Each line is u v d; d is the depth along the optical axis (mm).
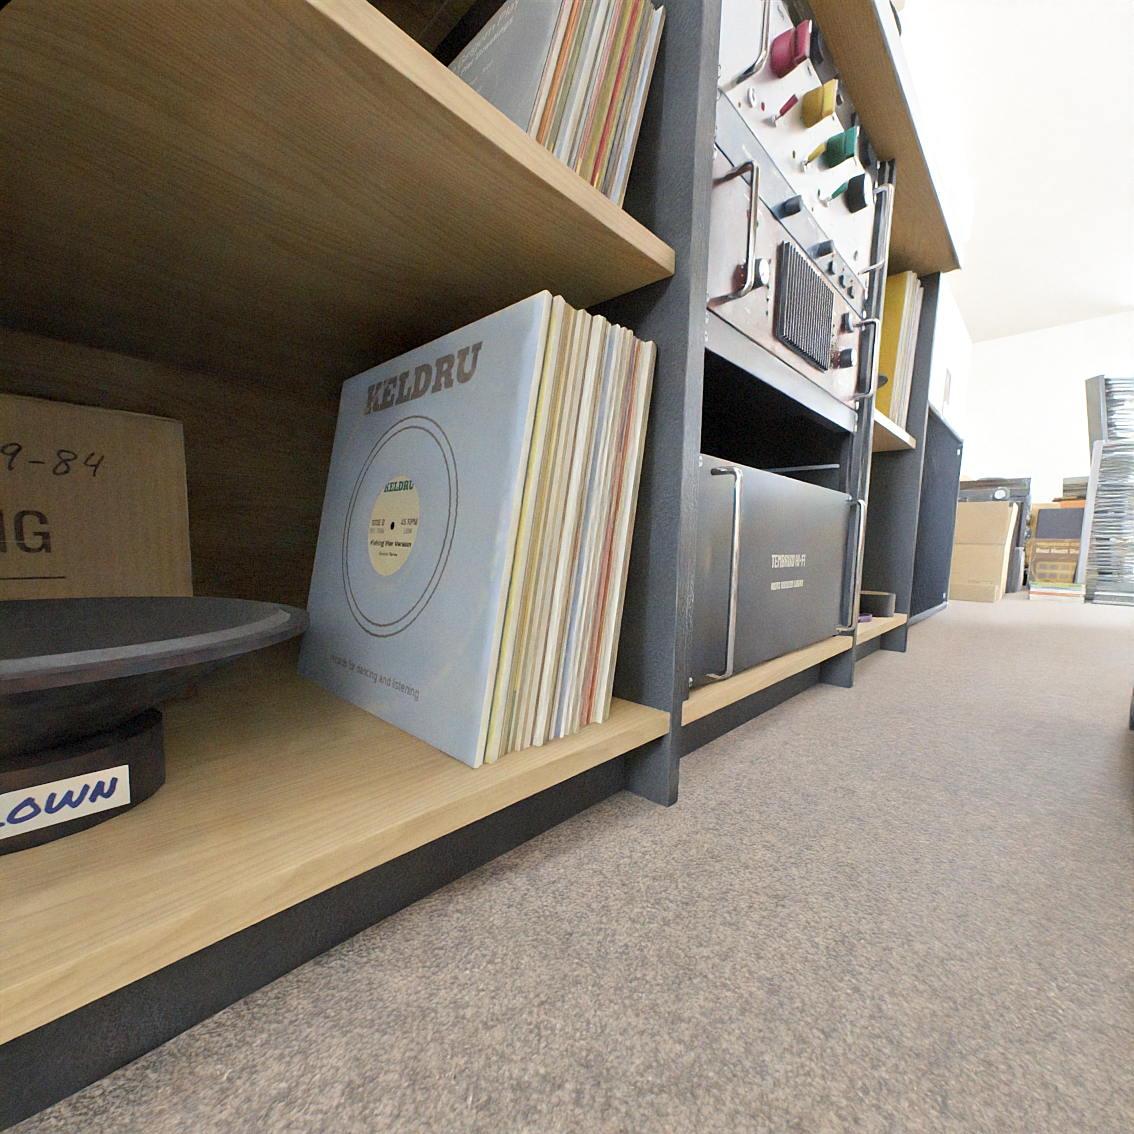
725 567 526
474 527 359
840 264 690
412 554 411
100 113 278
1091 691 883
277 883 224
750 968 287
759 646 605
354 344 590
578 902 336
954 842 416
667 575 442
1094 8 2206
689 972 284
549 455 357
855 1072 234
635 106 396
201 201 346
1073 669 1044
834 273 669
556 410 358
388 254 400
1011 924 329
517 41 367
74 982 180
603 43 363
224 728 387
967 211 3333
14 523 375
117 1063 230
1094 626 1660
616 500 415
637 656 469
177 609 367
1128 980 291
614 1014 258
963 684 902
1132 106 2711
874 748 605
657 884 355
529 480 343
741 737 630
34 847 242
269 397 771
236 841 247
